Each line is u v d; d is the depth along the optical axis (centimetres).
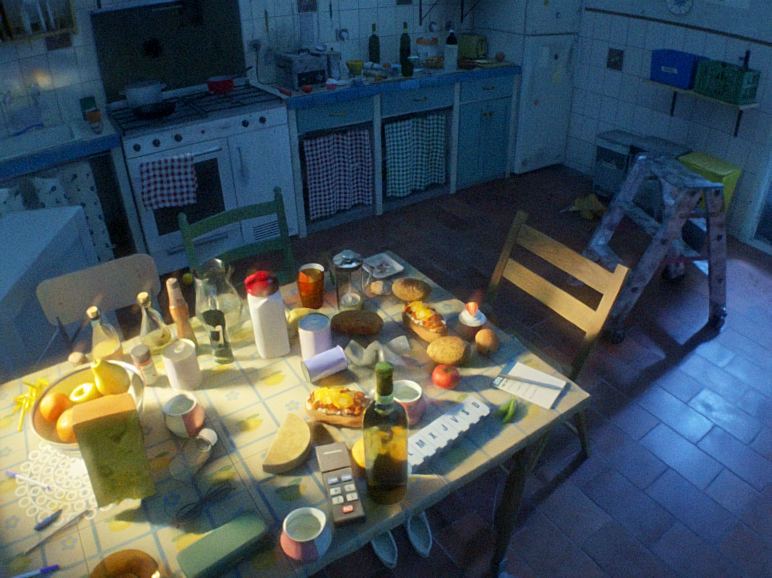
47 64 261.6
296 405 114.9
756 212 321.8
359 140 335.1
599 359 238.7
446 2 384.5
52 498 92.7
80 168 252.0
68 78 271.5
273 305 120.8
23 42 249.1
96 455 86.1
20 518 88.3
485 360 126.3
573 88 413.3
